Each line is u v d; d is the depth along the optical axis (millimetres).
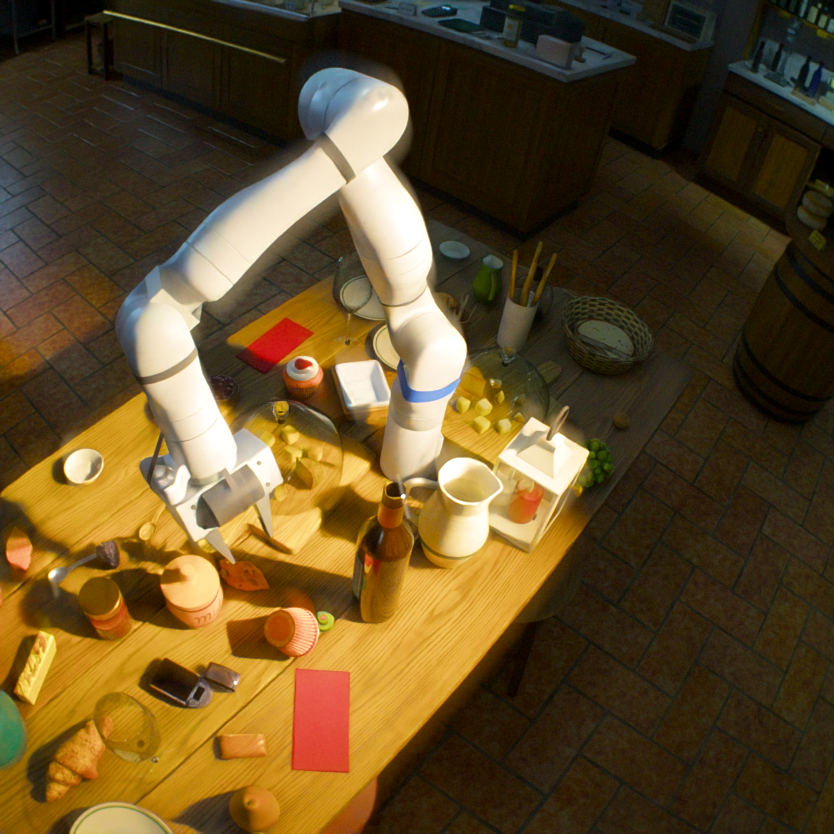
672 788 1587
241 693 926
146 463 755
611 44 3886
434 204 3352
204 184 3250
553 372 1442
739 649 1904
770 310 2425
